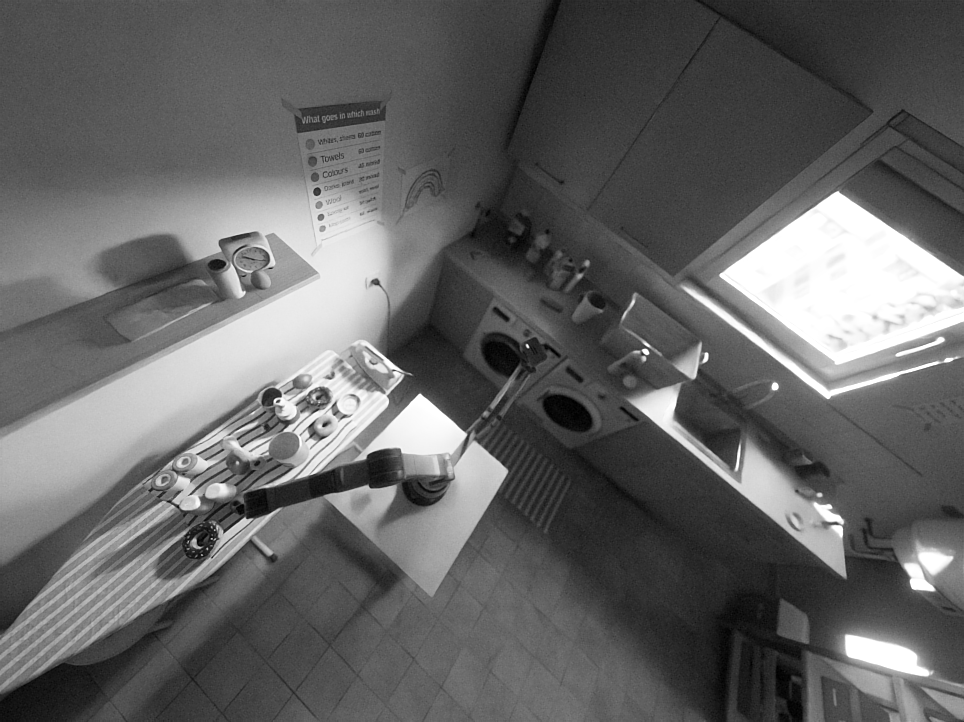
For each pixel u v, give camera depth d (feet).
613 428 6.341
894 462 5.221
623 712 5.589
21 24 1.274
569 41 3.691
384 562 5.592
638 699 5.757
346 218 3.428
